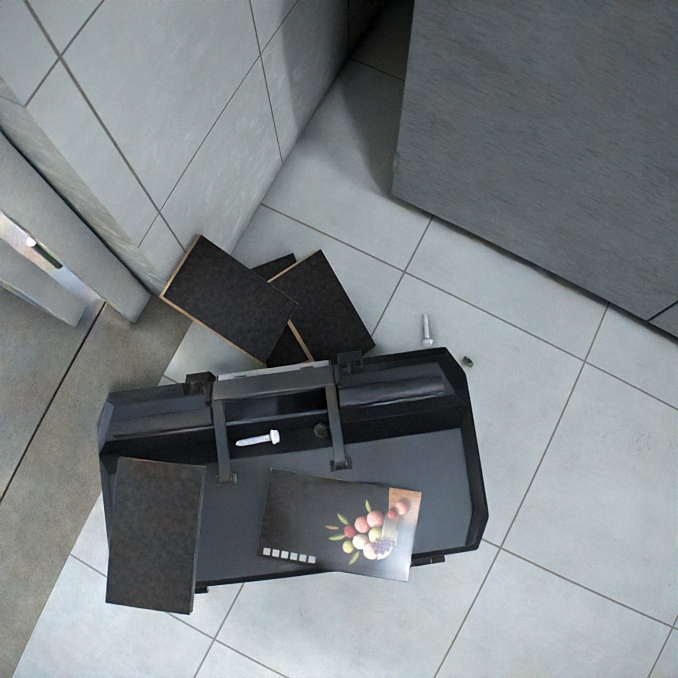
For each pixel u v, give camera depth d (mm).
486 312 1145
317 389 850
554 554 1063
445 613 1047
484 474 1091
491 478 1089
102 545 1070
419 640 1038
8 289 1068
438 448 833
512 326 1140
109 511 825
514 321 1141
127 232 779
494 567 1060
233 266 996
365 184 1193
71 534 1074
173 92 719
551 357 1129
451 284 1155
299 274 1063
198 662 1032
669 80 566
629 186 753
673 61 541
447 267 1161
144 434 839
